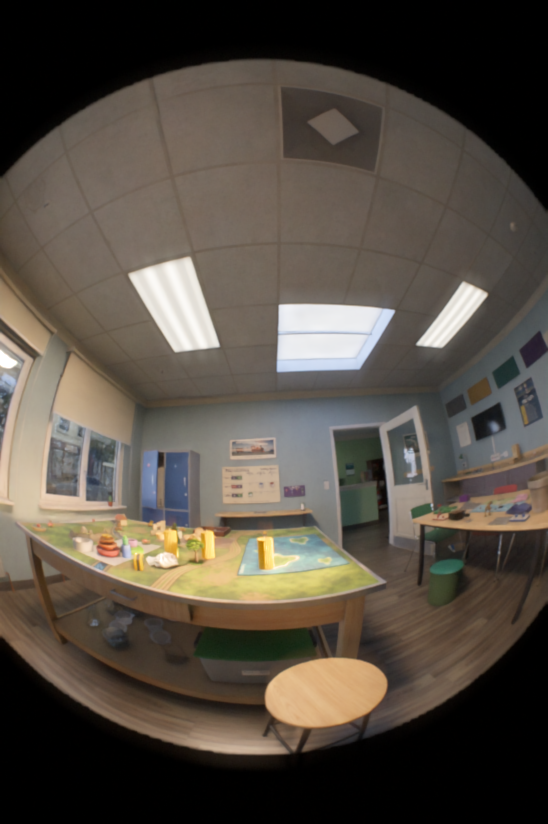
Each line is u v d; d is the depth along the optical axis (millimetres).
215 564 797
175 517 2531
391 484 2896
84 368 1960
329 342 2590
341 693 133
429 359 2541
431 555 1690
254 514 2633
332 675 219
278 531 1514
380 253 1182
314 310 2070
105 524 1234
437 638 394
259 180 752
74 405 1791
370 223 963
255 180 752
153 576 574
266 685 359
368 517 4381
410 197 669
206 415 3531
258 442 3316
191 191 774
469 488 2094
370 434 7019
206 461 3255
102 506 2114
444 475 2881
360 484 4660
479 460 2289
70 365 1717
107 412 2409
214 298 1661
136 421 3296
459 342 2060
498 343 1745
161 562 710
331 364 2904
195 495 2864
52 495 1369
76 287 1195
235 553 978
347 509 4506
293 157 610
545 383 877
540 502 305
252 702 250
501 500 859
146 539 1081
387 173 563
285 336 2478
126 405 2882
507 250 562
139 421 3393
